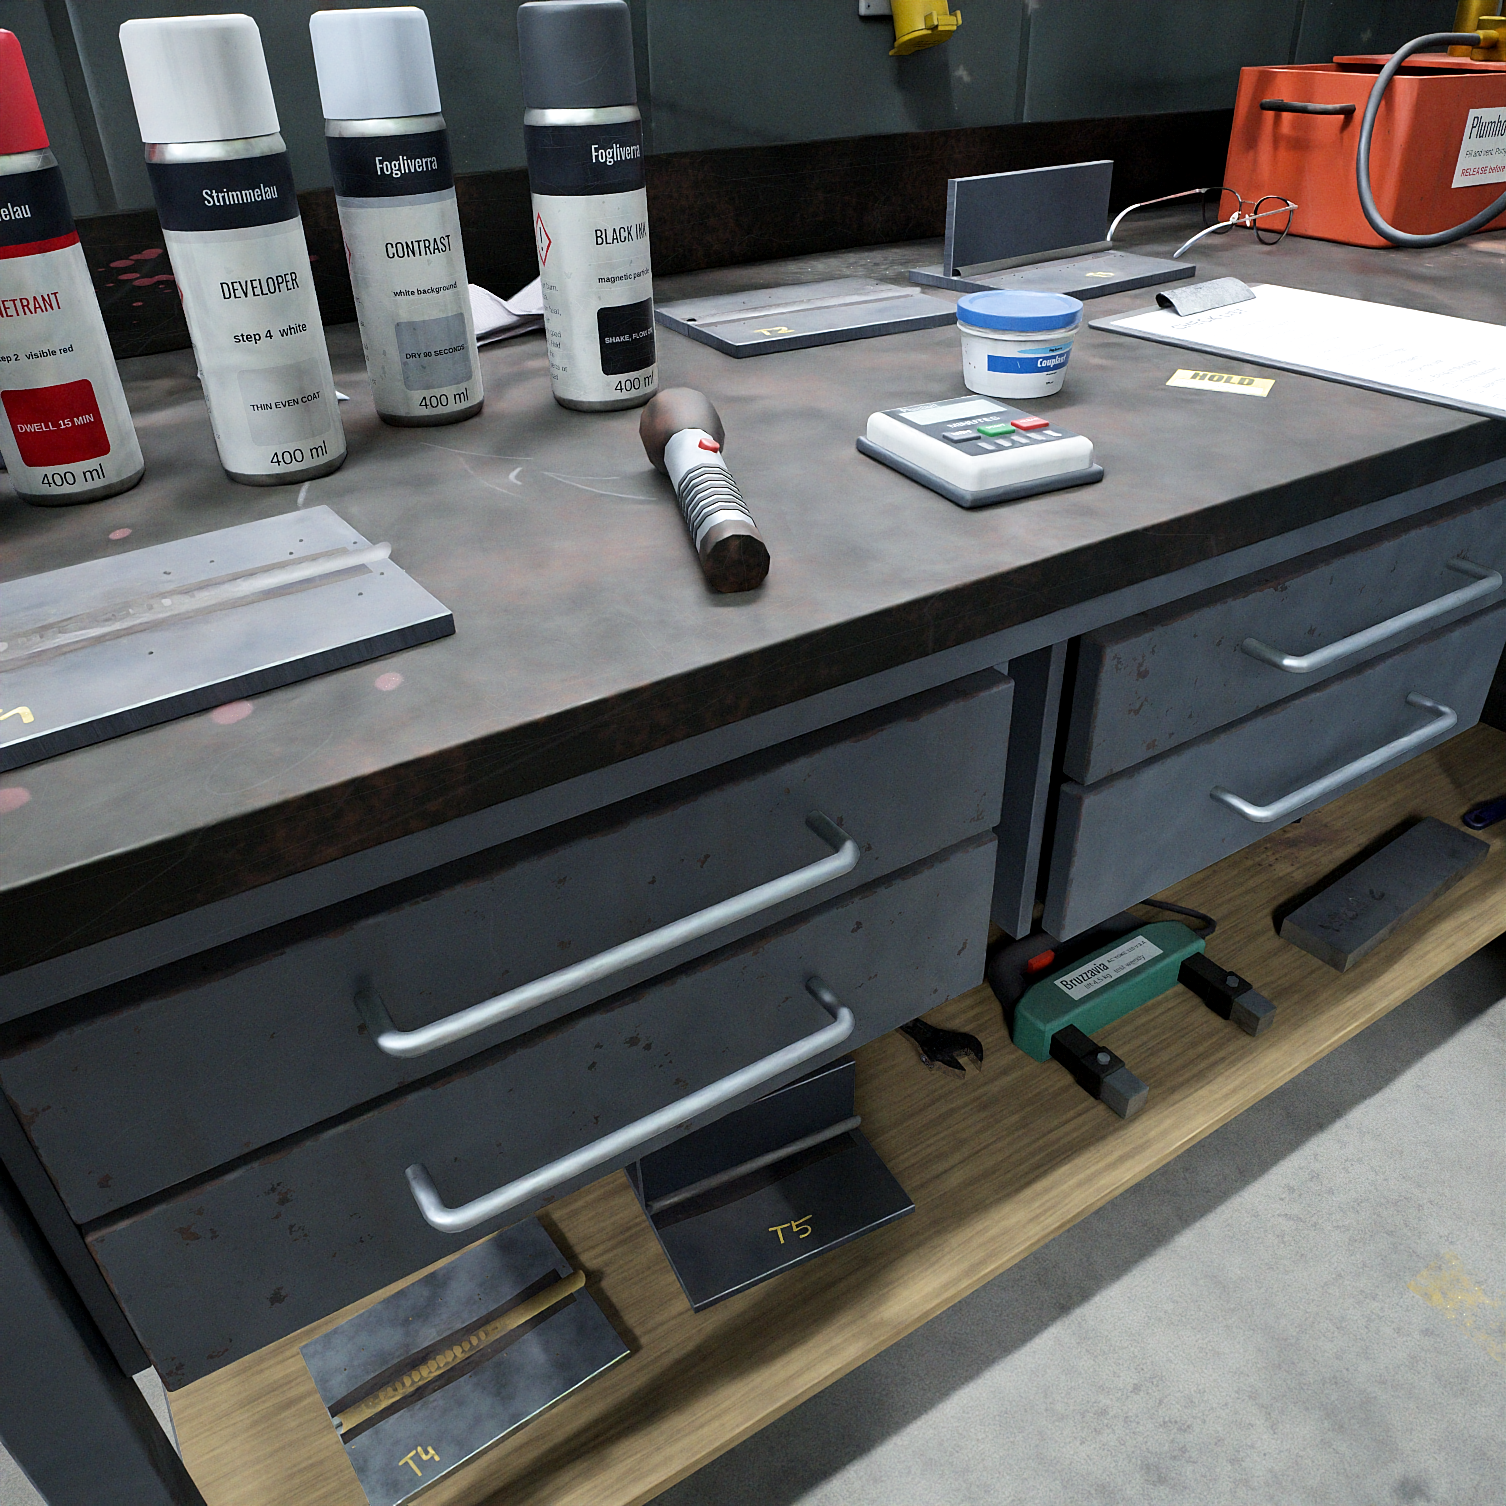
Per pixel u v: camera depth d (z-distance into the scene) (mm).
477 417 720
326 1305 548
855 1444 1059
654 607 489
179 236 560
